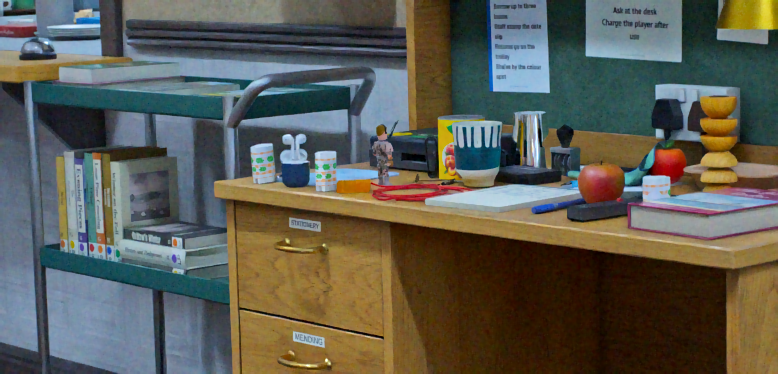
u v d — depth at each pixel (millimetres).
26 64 4263
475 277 3141
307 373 3206
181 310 4401
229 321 4271
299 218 3176
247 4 4095
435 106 3586
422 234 3056
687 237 2590
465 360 3143
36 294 4120
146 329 4515
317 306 3167
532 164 3276
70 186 4074
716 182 2835
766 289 2553
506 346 3202
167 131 4362
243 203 3283
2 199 4929
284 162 3191
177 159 4346
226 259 3863
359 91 3717
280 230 3216
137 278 3845
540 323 3250
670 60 3213
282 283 3229
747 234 2602
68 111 4474
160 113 3725
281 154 3203
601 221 2748
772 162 3078
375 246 3043
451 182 3171
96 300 4659
